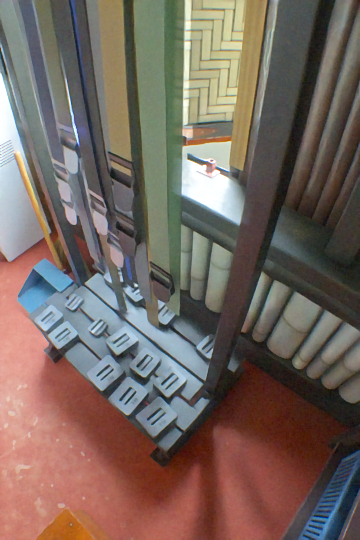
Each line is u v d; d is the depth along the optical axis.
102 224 0.692
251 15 0.539
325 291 0.697
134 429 1.103
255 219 0.393
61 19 0.374
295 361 1.080
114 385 0.919
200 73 0.809
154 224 0.563
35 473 0.960
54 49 0.428
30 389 1.182
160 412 0.846
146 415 0.835
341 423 1.093
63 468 0.985
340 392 1.013
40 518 0.857
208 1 0.648
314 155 0.681
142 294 0.904
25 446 1.024
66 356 0.982
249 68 0.632
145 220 0.648
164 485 0.967
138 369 0.935
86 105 0.480
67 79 0.460
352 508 0.564
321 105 0.588
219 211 0.797
